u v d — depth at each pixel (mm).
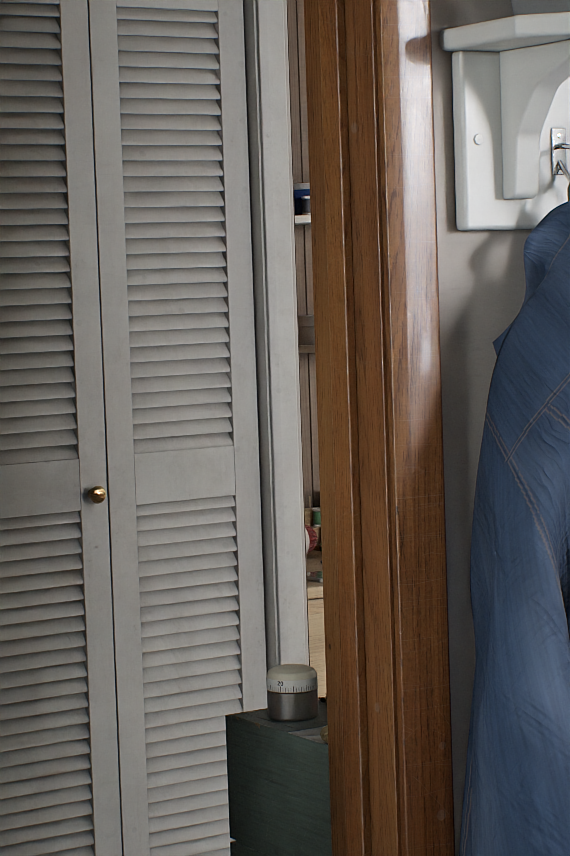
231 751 2606
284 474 4248
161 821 4192
